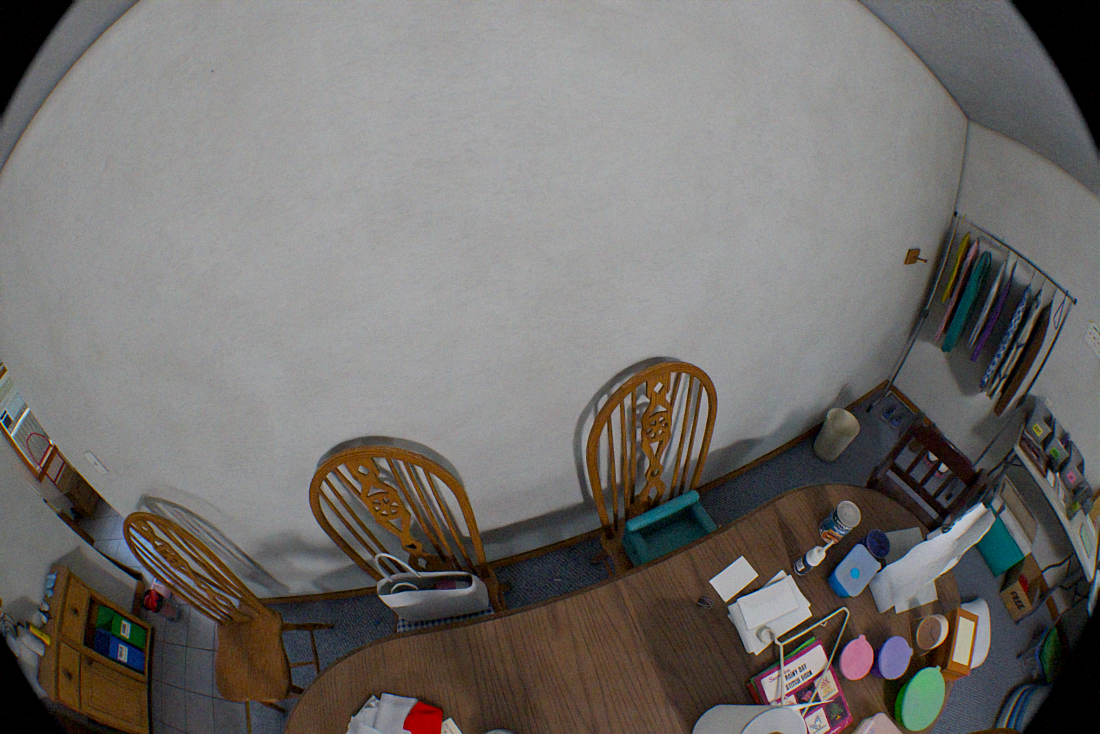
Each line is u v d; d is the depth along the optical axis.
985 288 1.009
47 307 0.254
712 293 0.903
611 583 0.809
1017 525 0.581
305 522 0.996
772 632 0.605
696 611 0.712
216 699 0.784
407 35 0.373
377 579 1.003
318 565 1.189
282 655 0.823
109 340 0.419
